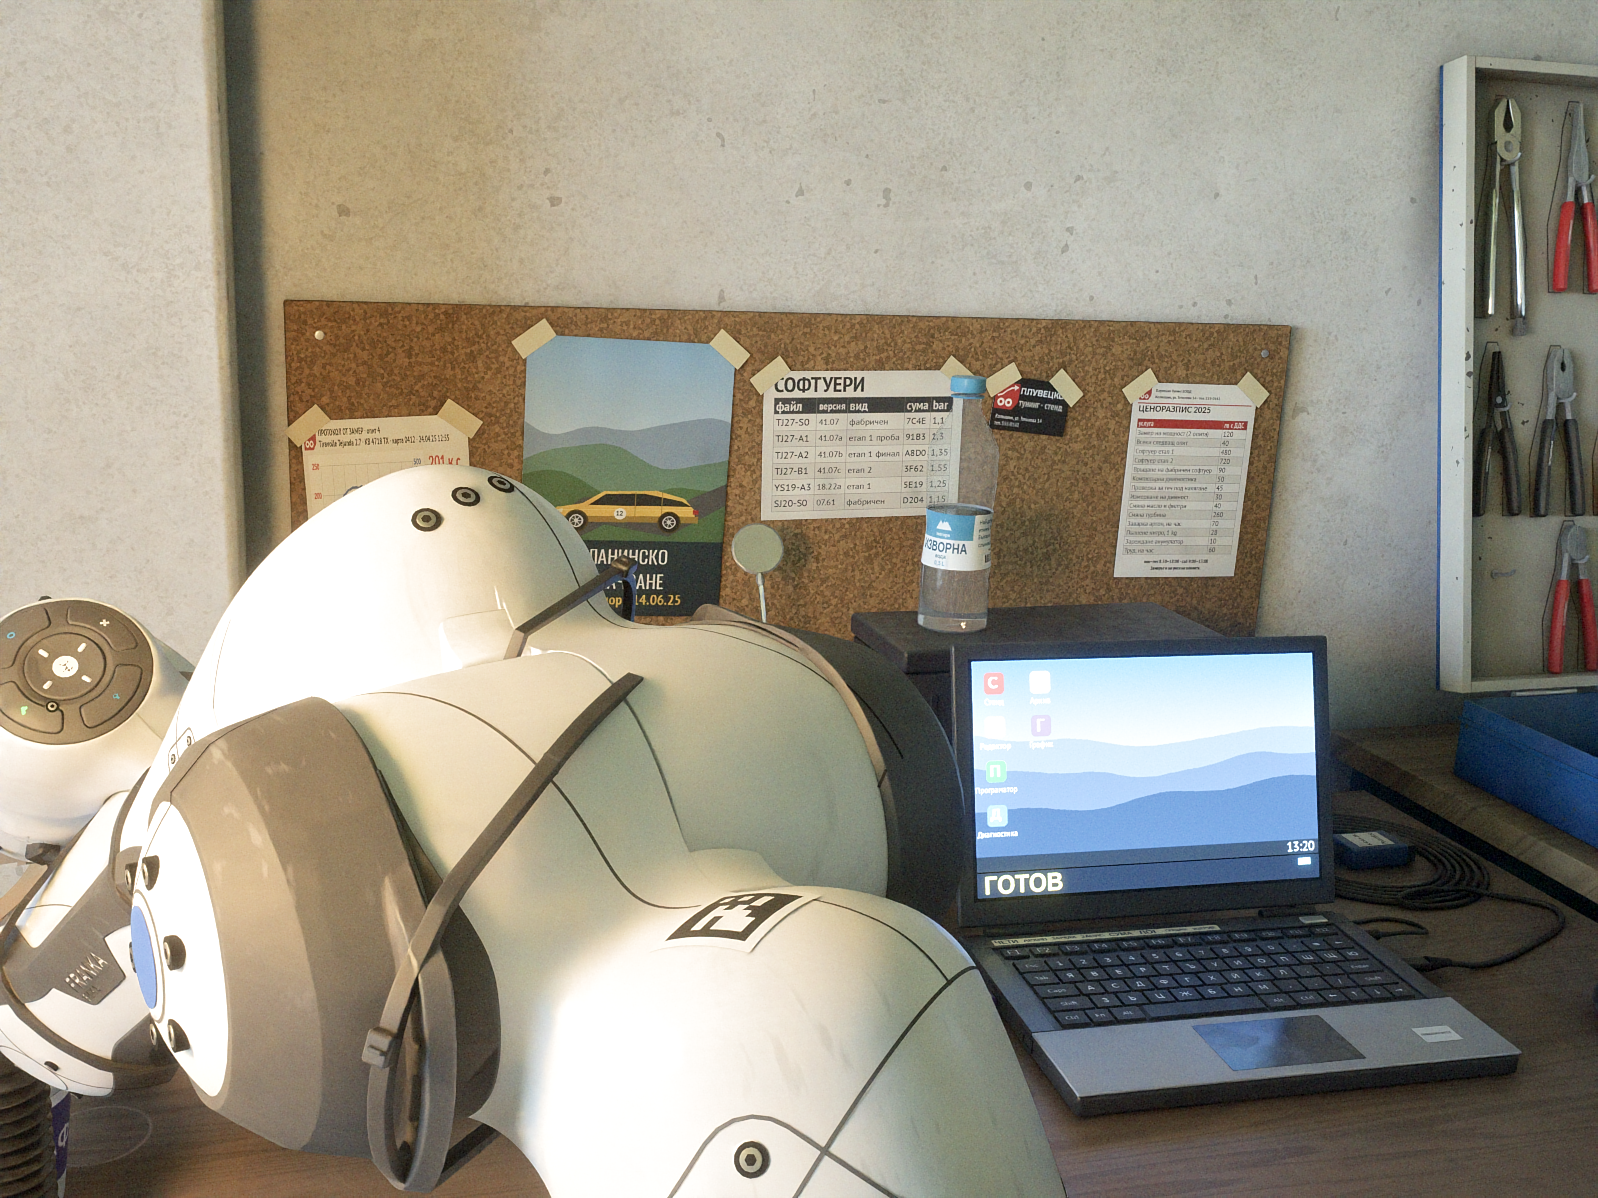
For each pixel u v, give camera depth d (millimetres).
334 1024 322
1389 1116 1073
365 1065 325
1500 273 1690
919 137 1522
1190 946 1272
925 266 1556
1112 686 1307
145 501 1280
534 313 1446
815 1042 296
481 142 1409
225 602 1317
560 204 1441
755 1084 294
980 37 1515
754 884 356
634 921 343
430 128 1394
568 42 1409
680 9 1429
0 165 1191
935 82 1513
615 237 1463
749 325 1506
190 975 333
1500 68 1636
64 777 671
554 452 1481
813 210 1510
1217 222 1634
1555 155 1703
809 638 437
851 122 1499
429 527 438
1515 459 1687
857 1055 297
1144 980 1206
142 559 1290
